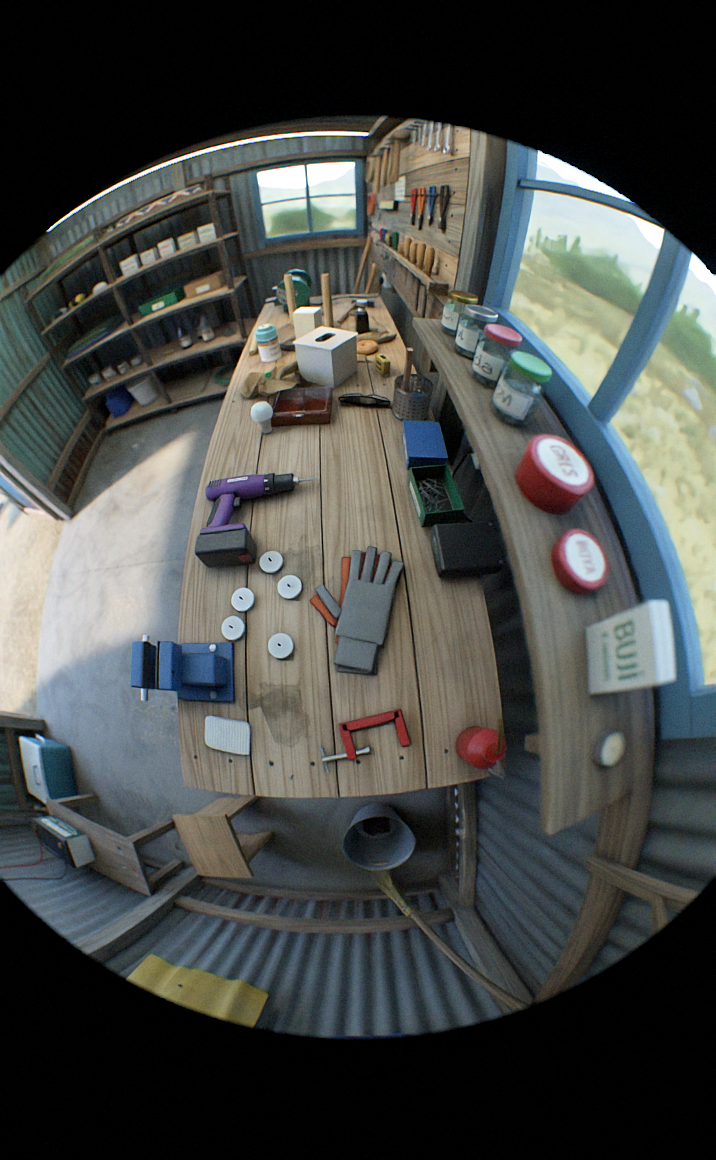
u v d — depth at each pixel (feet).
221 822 2.662
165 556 5.447
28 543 5.812
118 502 6.025
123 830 3.379
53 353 3.534
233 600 2.055
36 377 3.535
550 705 0.814
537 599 0.942
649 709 0.823
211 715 1.810
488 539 2.076
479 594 2.090
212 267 4.247
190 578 2.165
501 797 2.374
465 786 2.977
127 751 4.063
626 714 0.771
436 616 2.042
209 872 2.337
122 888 1.963
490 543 2.065
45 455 4.763
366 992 0.832
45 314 2.625
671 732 0.603
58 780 3.139
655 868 0.396
